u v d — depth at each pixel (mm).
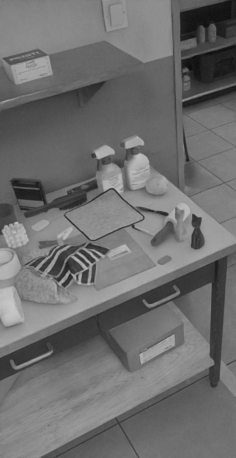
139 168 1621
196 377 2125
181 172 1970
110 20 1426
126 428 1969
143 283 1332
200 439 1910
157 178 1596
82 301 1298
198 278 1496
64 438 1711
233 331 2301
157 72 1627
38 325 1245
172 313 1918
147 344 1824
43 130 1552
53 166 1656
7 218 1499
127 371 1902
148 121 1736
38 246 1487
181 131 1832
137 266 1378
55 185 1710
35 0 1298
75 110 1563
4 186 1610
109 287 1330
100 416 1765
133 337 1842
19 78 1235
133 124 1712
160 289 1431
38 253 1428
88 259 1383
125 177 1745
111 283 1334
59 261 1332
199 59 4127
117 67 1281
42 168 1639
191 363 1908
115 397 1819
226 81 4278
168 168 1932
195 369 1885
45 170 1650
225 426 1943
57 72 1287
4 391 1847
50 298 1271
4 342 1212
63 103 1527
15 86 1236
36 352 1327
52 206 1585
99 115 1620
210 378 2042
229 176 3304
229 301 2446
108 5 1396
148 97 1672
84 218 1573
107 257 1417
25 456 1672
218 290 1583
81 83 1246
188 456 1862
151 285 1352
